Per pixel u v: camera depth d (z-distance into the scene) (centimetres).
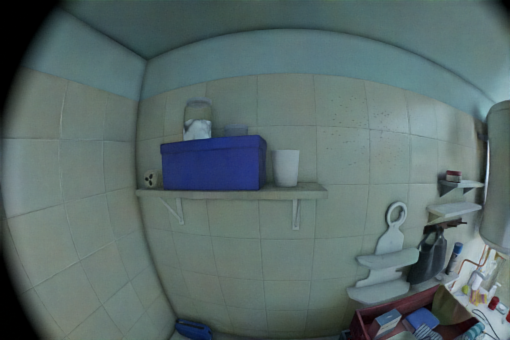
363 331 38.3
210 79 54.5
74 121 23.9
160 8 25.6
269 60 52.9
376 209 58.3
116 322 29.6
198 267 64.5
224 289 65.6
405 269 61.8
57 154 19.0
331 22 43.9
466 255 60.4
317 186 47.8
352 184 57.5
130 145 55.3
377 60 50.6
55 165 18.6
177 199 60.2
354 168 56.7
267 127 56.0
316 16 41.6
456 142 52.4
